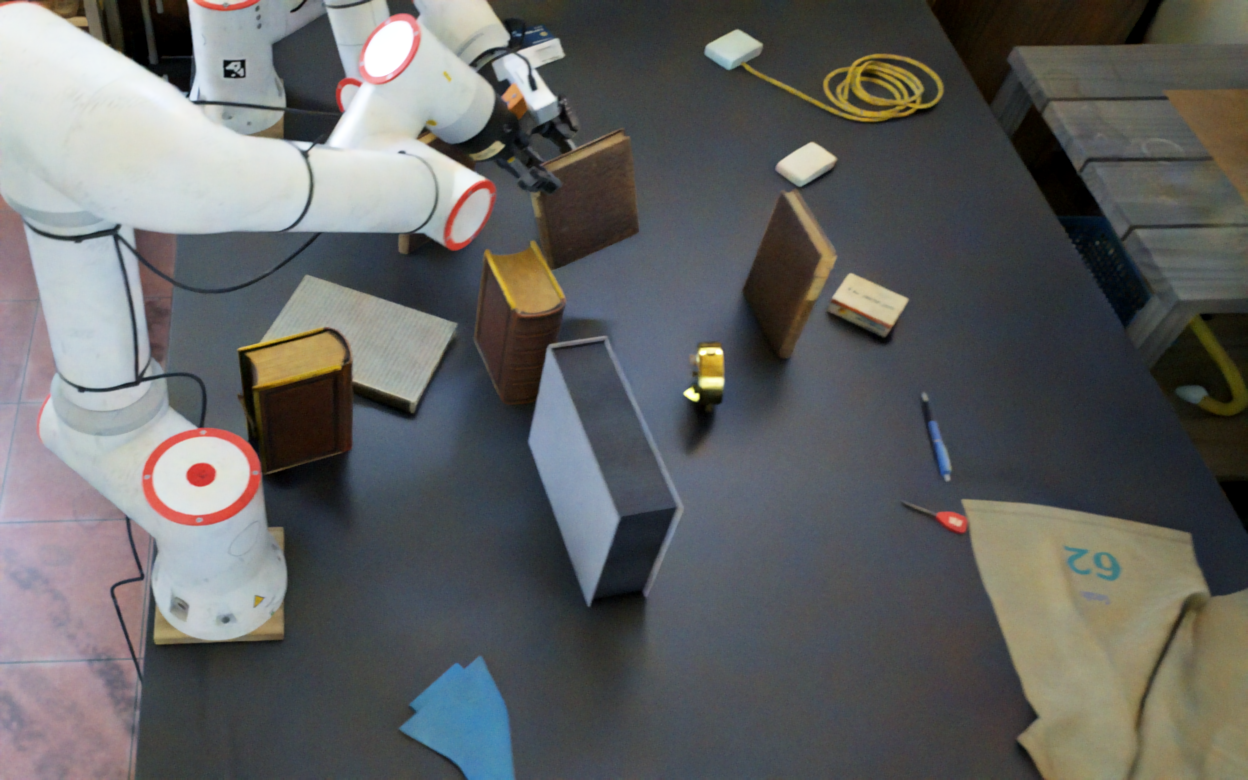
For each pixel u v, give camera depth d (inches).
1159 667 49.45
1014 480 56.31
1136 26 104.01
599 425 49.01
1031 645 50.72
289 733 47.80
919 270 65.21
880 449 57.35
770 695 49.17
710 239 66.52
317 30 78.69
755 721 48.44
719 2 81.53
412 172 42.86
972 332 62.33
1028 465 56.88
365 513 54.55
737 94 74.99
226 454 45.58
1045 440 57.86
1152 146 71.05
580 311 62.85
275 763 47.01
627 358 60.80
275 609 50.50
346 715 48.32
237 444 45.89
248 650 50.09
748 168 70.45
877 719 48.57
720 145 71.77
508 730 47.78
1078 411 59.05
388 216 41.97
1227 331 86.14
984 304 63.64
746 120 73.34
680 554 53.42
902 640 50.87
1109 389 59.99
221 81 68.47
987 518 54.81
